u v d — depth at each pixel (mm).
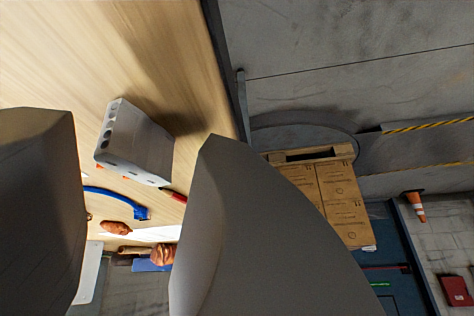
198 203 55
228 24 980
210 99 101
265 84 1305
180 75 88
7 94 94
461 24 1020
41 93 94
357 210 1565
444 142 1944
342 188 1651
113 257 638
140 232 398
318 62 1179
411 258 3251
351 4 925
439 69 1252
